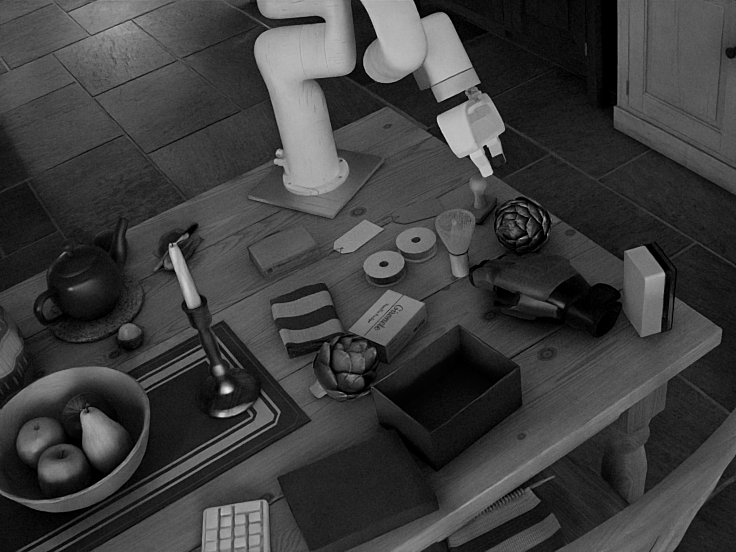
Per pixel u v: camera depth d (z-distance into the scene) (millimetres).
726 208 2718
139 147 3482
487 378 1336
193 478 1284
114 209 3186
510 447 1249
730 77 2553
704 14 2525
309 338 1444
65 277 1499
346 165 1779
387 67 1402
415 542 1171
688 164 2875
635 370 1317
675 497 951
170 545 1206
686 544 1916
